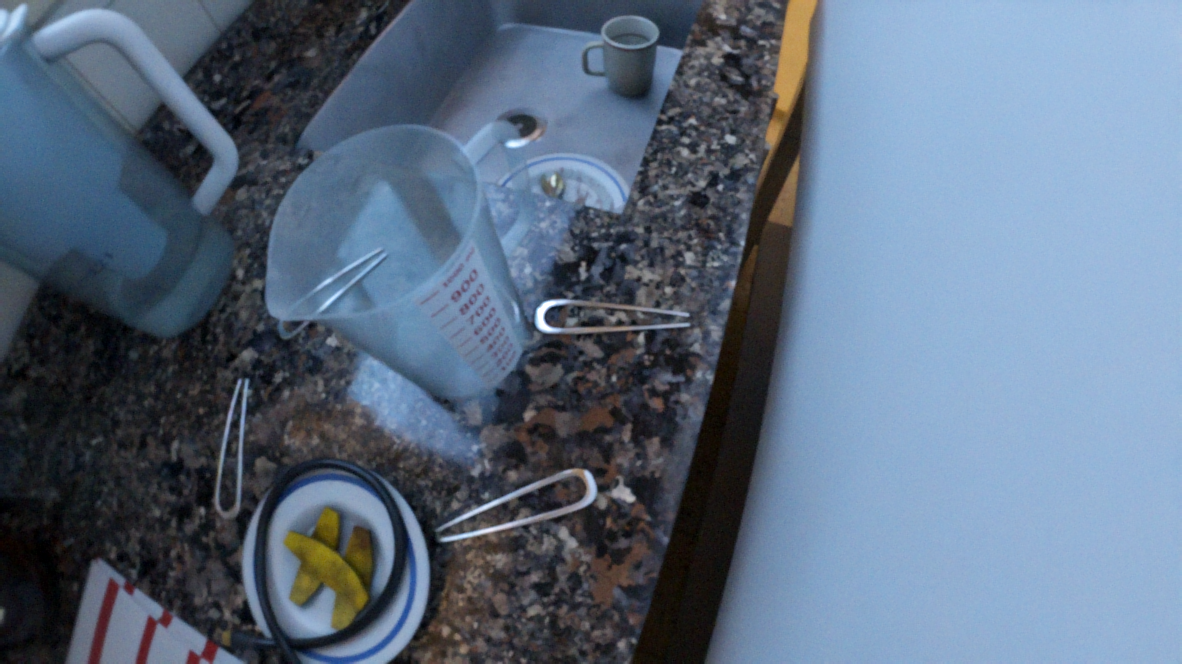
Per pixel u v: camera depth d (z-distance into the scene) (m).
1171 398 0.068
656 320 0.341
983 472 0.129
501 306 0.258
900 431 0.191
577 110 0.680
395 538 0.270
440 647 0.267
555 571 0.284
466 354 0.255
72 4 0.242
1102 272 0.095
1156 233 0.077
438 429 0.315
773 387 0.434
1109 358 0.089
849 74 0.385
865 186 0.303
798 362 0.375
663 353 0.333
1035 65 0.129
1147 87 0.079
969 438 0.141
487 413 0.319
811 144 0.497
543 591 0.280
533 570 0.285
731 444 0.949
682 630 0.827
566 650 0.267
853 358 0.265
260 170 0.401
